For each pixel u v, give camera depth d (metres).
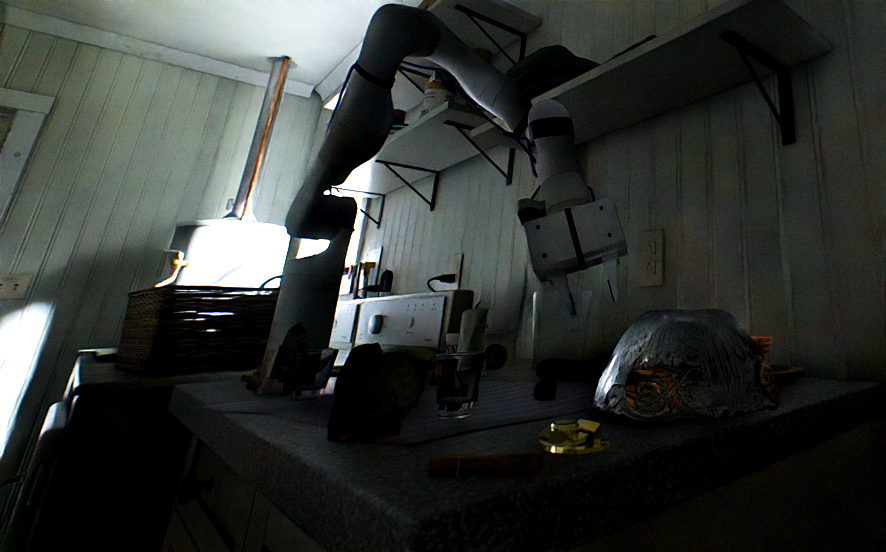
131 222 2.697
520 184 1.477
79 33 2.692
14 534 0.831
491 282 1.456
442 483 0.307
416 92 2.084
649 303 1.029
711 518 0.399
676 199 1.047
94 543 0.836
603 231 0.757
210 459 0.766
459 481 0.310
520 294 1.344
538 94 1.160
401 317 1.510
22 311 2.374
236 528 0.598
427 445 0.401
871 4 0.853
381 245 2.108
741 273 0.899
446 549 0.258
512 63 1.697
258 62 3.108
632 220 1.121
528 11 1.709
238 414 0.560
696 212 1.002
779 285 0.844
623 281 1.094
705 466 0.407
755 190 0.921
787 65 0.924
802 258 0.827
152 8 2.557
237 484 0.639
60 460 0.829
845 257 0.780
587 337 1.129
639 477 0.356
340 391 0.426
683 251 1.001
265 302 1.107
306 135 3.380
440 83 1.508
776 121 0.926
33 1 2.481
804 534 0.485
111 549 0.848
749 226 0.911
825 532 0.512
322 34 2.822
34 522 0.799
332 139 0.908
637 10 1.294
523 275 1.356
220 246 2.553
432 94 1.493
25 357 2.352
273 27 2.745
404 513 0.261
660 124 1.134
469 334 0.893
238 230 2.610
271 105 2.939
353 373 0.434
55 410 1.077
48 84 2.586
